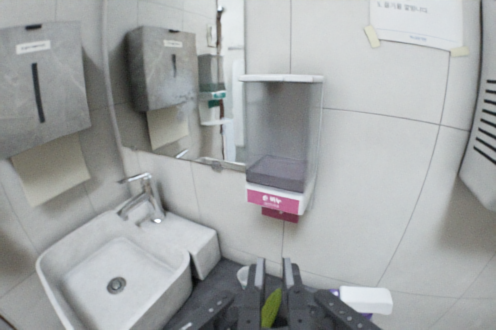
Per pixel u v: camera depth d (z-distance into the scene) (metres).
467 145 0.227
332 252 0.417
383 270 0.379
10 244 0.279
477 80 0.192
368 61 0.259
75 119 0.399
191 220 0.586
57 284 0.359
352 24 0.247
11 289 0.248
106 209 0.613
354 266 0.407
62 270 0.403
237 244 0.537
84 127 0.428
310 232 0.420
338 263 0.422
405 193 0.306
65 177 0.436
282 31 0.292
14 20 0.195
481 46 0.169
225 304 0.112
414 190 0.297
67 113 0.375
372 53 0.252
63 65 0.331
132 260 0.524
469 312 0.309
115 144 0.622
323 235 0.409
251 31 0.310
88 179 0.539
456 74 0.206
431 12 0.187
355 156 0.323
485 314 0.285
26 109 0.269
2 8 0.143
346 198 0.357
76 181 0.472
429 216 0.299
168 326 0.368
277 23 0.289
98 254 0.520
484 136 0.180
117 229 0.596
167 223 0.552
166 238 0.495
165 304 0.358
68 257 0.431
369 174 0.323
